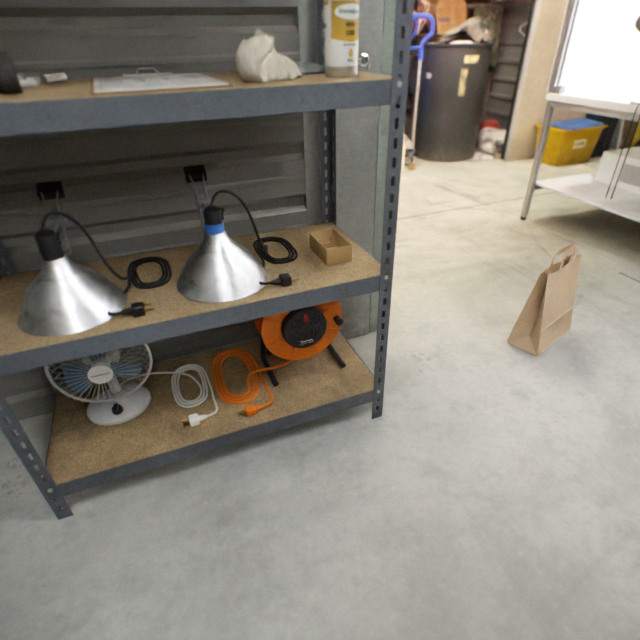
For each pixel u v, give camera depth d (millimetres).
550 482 1154
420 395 1436
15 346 852
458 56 3452
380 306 1122
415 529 1053
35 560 1008
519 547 1011
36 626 895
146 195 1159
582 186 2513
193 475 1193
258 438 1297
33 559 1010
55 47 939
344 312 1626
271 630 881
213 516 1091
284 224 1351
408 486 1152
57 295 876
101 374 1089
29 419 1379
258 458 1237
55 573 983
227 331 1478
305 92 788
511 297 1943
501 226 2634
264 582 958
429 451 1246
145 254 1196
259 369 1327
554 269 1550
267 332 1246
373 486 1154
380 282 1081
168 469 1211
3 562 1006
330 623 889
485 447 1254
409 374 1524
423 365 1563
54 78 887
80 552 1022
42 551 1025
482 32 3424
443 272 2154
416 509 1096
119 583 962
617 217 2722
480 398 1419
